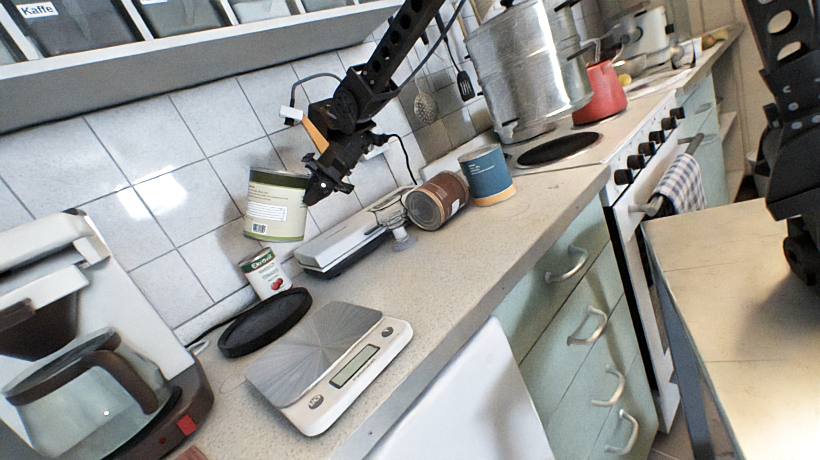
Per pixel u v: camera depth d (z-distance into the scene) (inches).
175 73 26.25
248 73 33.19
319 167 23.03
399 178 44.09
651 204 30.27
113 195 26.85
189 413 17.19
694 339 14.37
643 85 51.17
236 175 32.29
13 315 12.64
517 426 19.70
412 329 17.98
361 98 21.30
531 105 31.59
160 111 28.78
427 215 30.30
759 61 68.35
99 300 18.69
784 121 11.79
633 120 36.57
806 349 12.27
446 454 16.22
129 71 22.72
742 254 17.52
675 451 38.98
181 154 29.64
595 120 41.47
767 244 17.45
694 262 18.38
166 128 29.01
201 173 30.54
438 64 48.66
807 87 11.45
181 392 18.59
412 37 18.60
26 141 24.04
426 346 16.23
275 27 26.12
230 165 31.99
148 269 28.12
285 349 19.61
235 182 32.23
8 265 13.60
